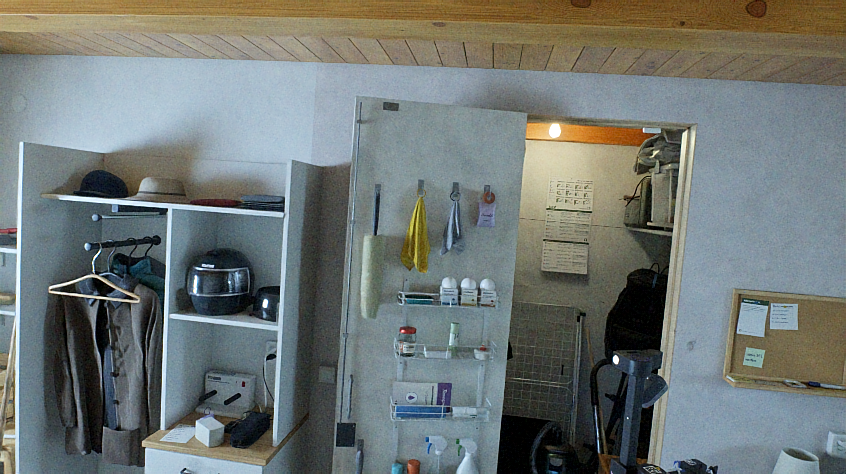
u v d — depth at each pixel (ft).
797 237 6.555
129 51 7.341
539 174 11.014
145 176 7.691
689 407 6.852
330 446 7.569
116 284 6.860
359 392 6.671
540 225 11.070
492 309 6.511
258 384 7.626
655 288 9.169
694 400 6.839
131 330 6.771
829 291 6.537
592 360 10.696
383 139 6.472
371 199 6.508
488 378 6.888
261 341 7.582
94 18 4.783
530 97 6.913
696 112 6.640
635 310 9.476
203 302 6.506
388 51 6.492
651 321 9.290
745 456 6.788
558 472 9.514
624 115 6.763
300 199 6.578
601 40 4.425
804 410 6.655
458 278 6.732
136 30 5.087
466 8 4.239
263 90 7.409
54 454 7.226
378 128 6.454
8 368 6.737
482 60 6.584
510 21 4.198
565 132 10.638
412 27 4.466
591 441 11.173
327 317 7.465
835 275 6.517
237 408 7.319
